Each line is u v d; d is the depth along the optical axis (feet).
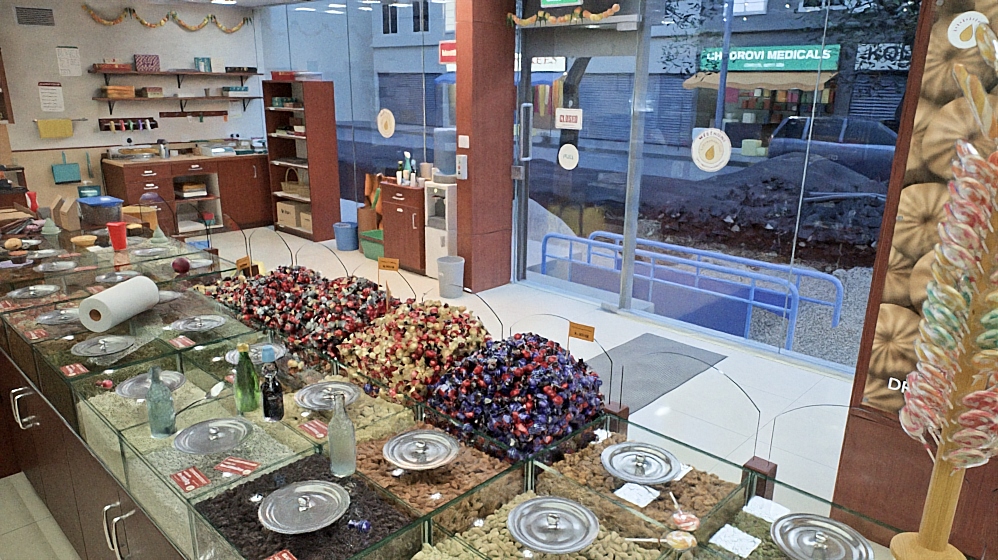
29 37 22.545
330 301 7.669
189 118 26.613
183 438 5.646
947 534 4.184
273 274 8.979
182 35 25.942
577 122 17.498
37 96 23.045
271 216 27.799
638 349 15.481
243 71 27.099
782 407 12.827
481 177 18.617
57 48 23.164
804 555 4.374
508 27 18.159
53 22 22.913
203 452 5.431
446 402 6.107
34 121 22.923
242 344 6.001
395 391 6.417
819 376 14.208
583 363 6.197
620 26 16.116
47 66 23.070
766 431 11.934
